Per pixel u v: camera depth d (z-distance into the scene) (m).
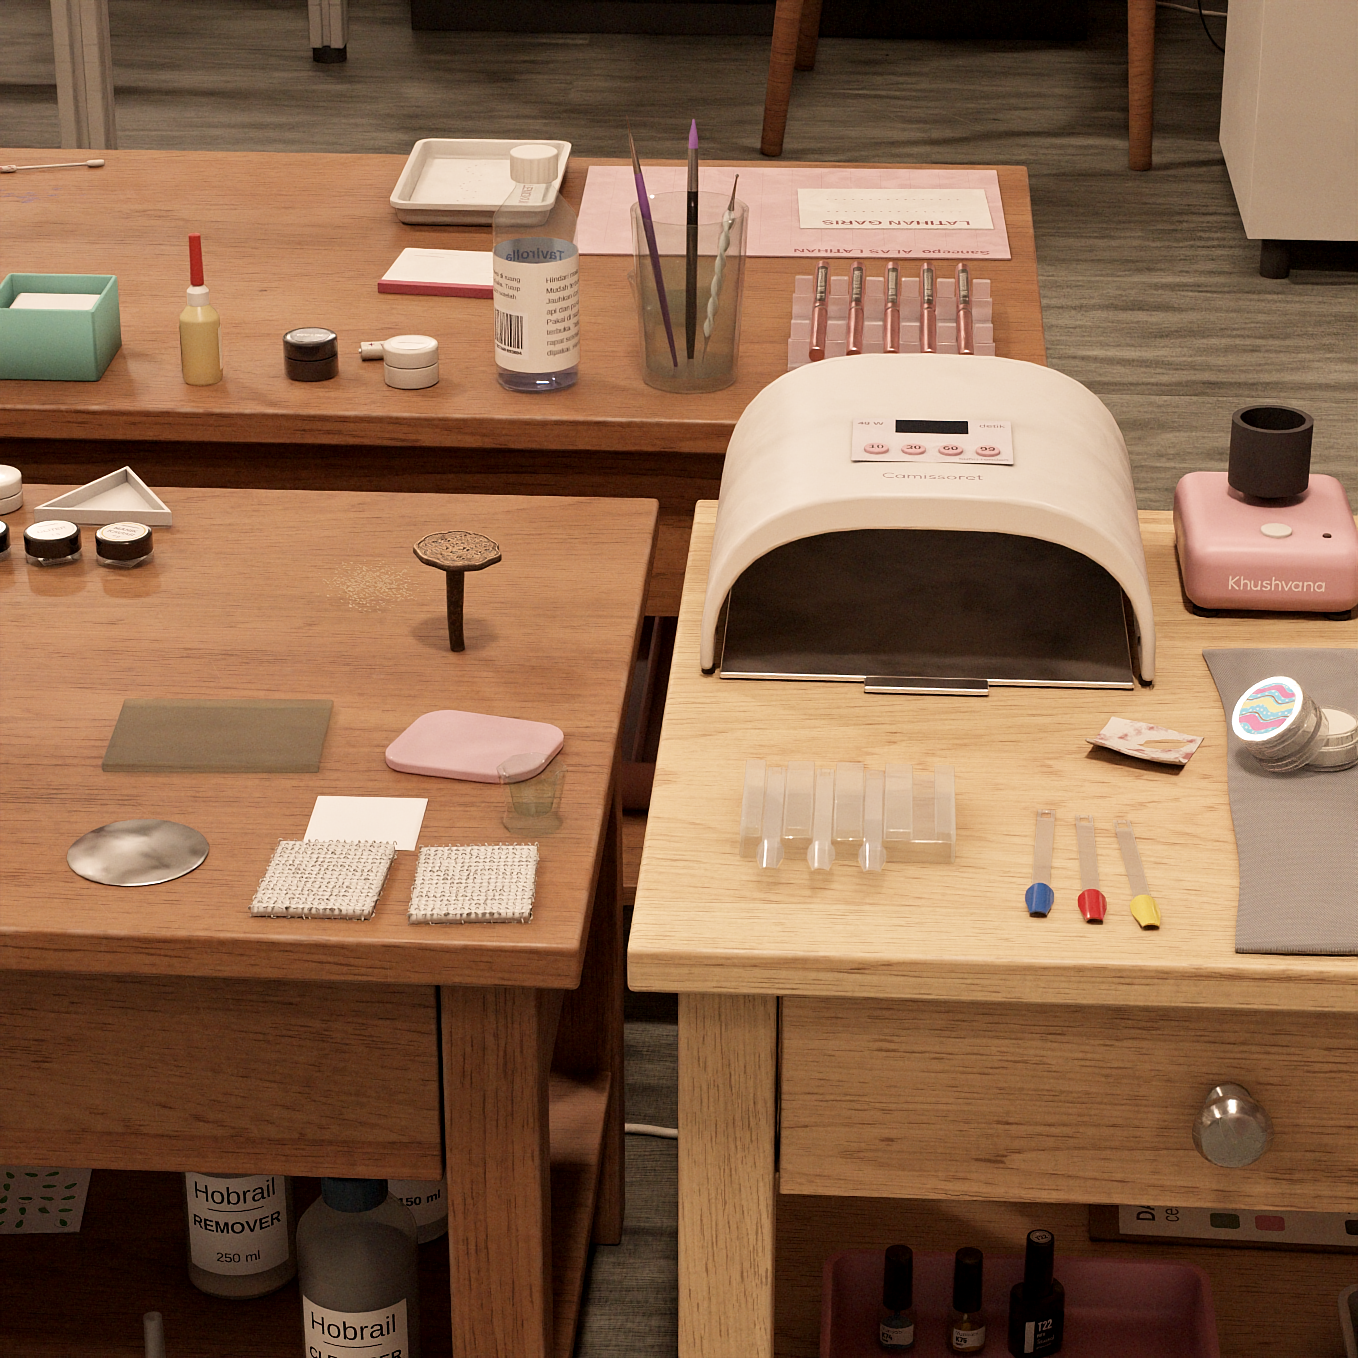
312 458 2.044
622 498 1.881
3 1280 1.779
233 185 2.412
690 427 1.993
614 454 2.031
